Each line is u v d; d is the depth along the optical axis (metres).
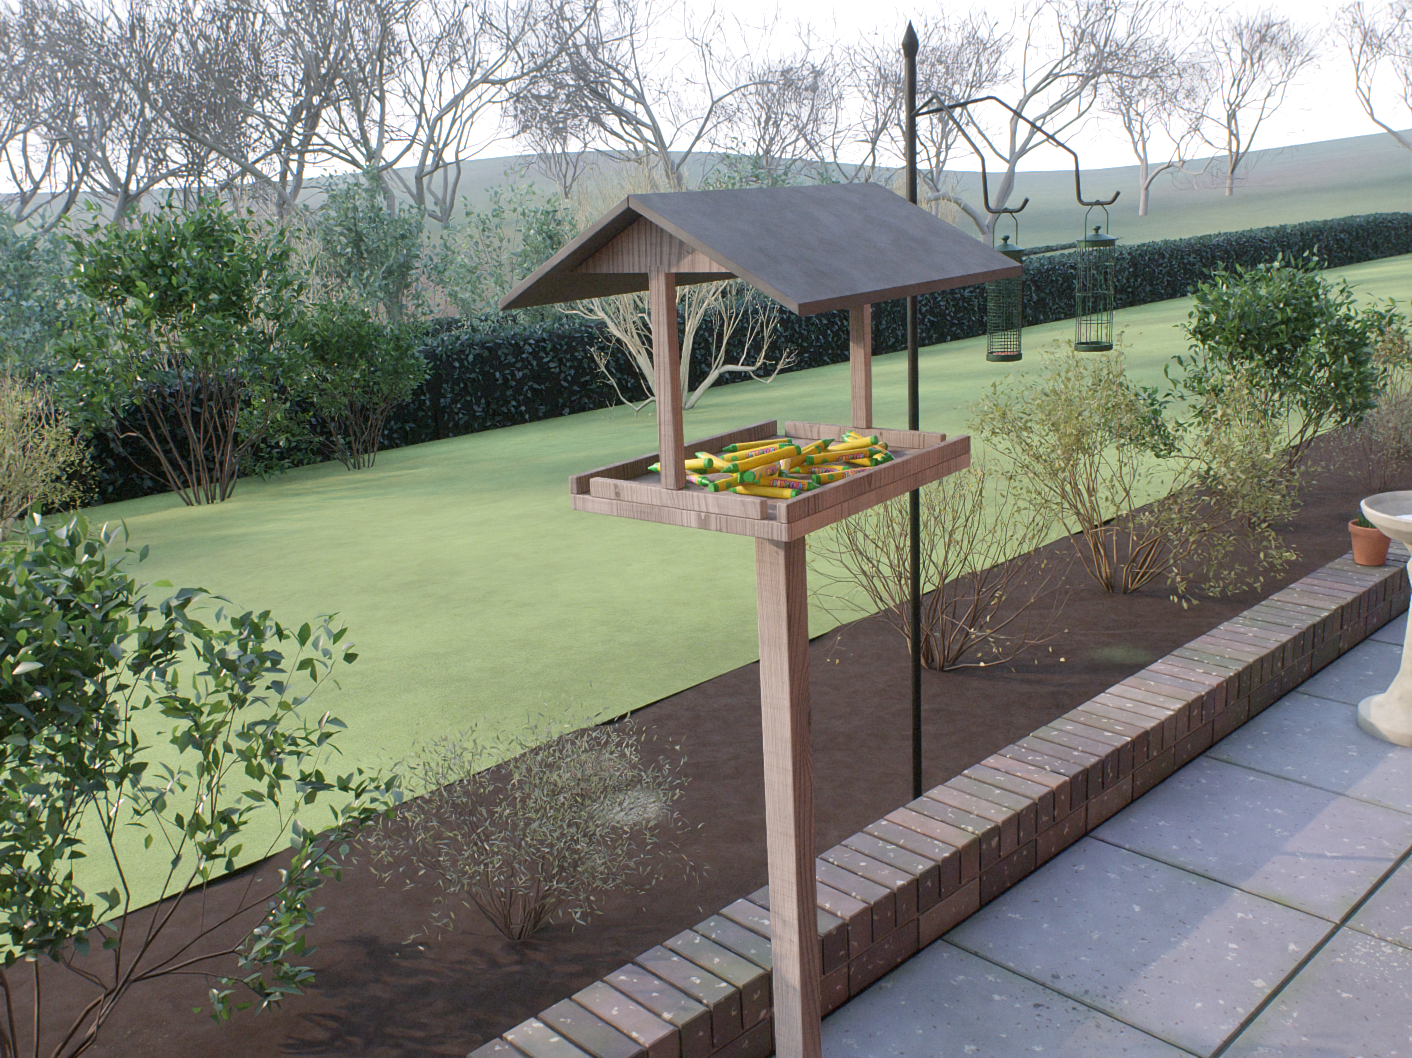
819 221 1.474
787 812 1.696
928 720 3.877
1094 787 3.139
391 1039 2.504
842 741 3.733
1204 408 5.034
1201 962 2.608
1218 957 2.621
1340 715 3.730
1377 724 3.566
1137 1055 2.342
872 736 3.756
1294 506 6.025
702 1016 2.250
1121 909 2.810
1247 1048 2.345
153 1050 2.501
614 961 2.707
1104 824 3.178
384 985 2.676
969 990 2.556
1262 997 2.488
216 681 2.529
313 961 2.773
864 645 4.512
